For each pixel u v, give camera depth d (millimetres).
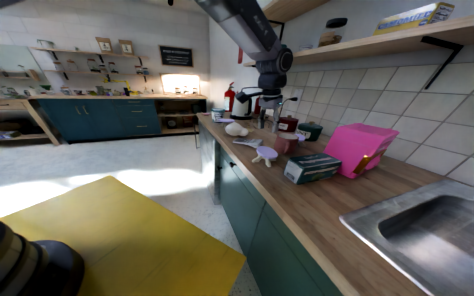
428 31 342
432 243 419
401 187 424
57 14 1924
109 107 2194
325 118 833
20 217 358
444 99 460
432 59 475
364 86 644
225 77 2175
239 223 800
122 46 2224
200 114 1243
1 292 165
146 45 2372
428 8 387
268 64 310
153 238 323
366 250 256
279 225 434
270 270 540
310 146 683
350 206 349
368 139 388
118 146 2340
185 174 1713
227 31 242
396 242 417
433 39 371
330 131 819
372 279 218
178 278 260
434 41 376
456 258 383
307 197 372
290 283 430
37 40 1897
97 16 2040
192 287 249
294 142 548
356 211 332
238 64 1725
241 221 762
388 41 411
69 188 1428
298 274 387
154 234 332
